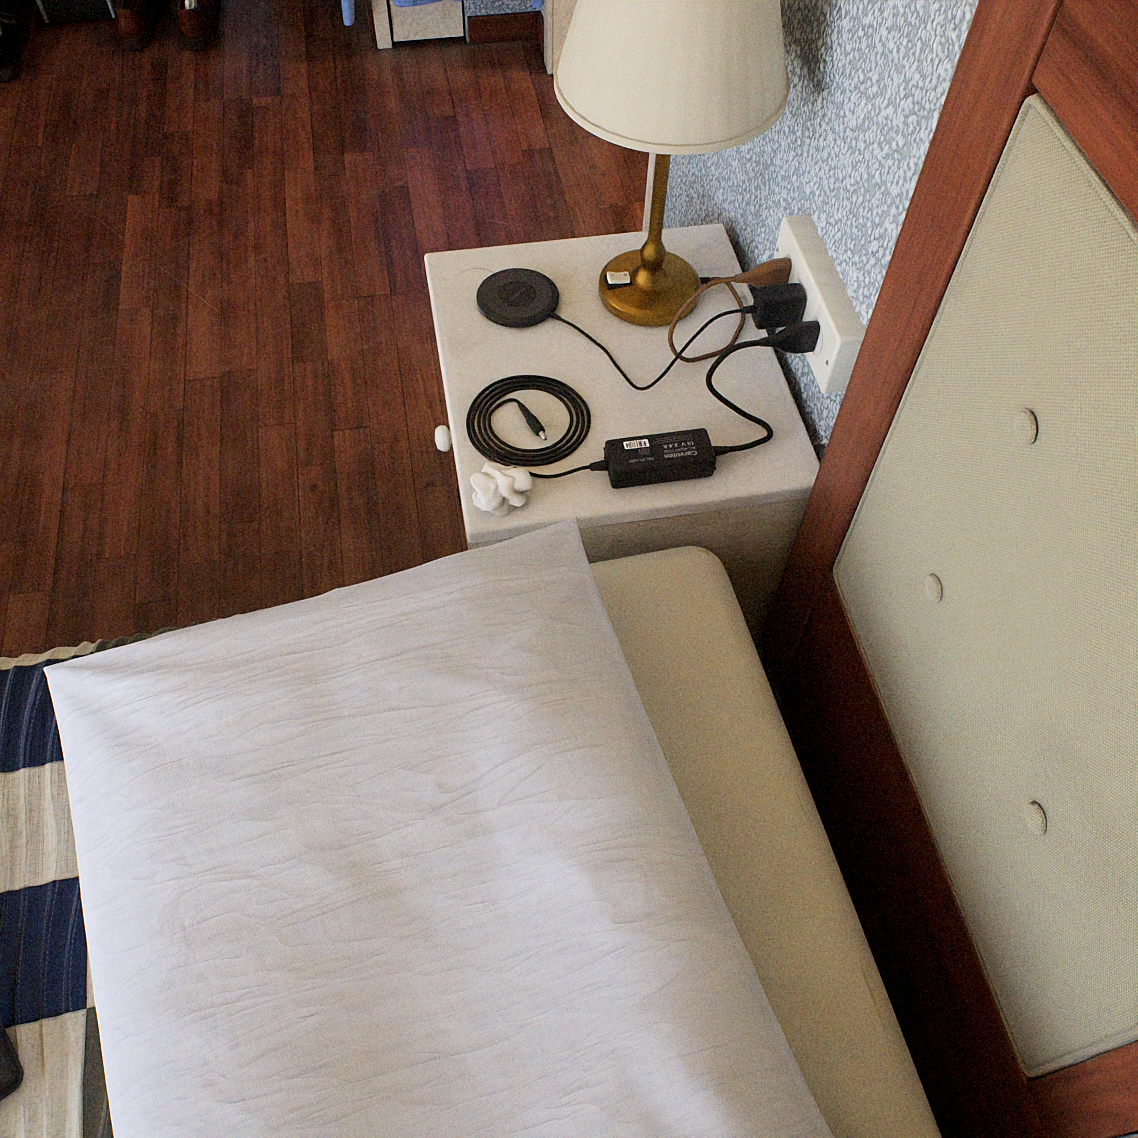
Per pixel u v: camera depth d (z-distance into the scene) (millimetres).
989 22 614
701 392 1106
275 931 669
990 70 620
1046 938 692
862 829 1012
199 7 2457
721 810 872
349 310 2000
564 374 1117
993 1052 800
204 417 1842
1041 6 565
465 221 2154
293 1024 645
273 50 2493
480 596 820
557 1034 657
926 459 767
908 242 750
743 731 911
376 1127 622
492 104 2386
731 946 703
